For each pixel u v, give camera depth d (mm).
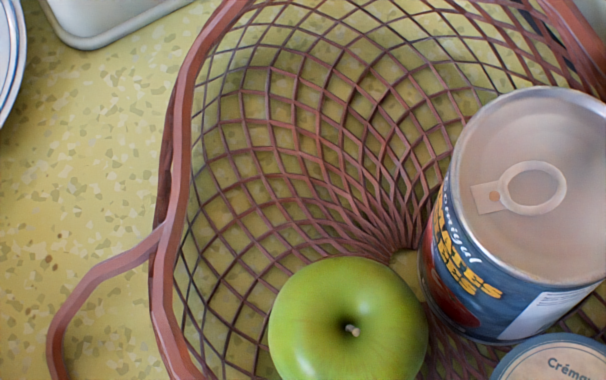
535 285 302
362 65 453
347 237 417
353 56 451
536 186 312
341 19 450
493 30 460
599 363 333
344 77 447
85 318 408
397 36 459
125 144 438
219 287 413
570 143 319
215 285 409
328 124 442
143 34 460
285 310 351
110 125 442
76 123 443
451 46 457
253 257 418
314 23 462
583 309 408
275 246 420
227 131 441
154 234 367
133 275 415
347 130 436
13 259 418
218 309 409
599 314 407
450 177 318
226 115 444
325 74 452
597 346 335
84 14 433
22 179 432
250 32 460
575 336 337
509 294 321
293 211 426
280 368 356
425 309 405
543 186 312
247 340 404
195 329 406
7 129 442
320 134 436
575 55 384
